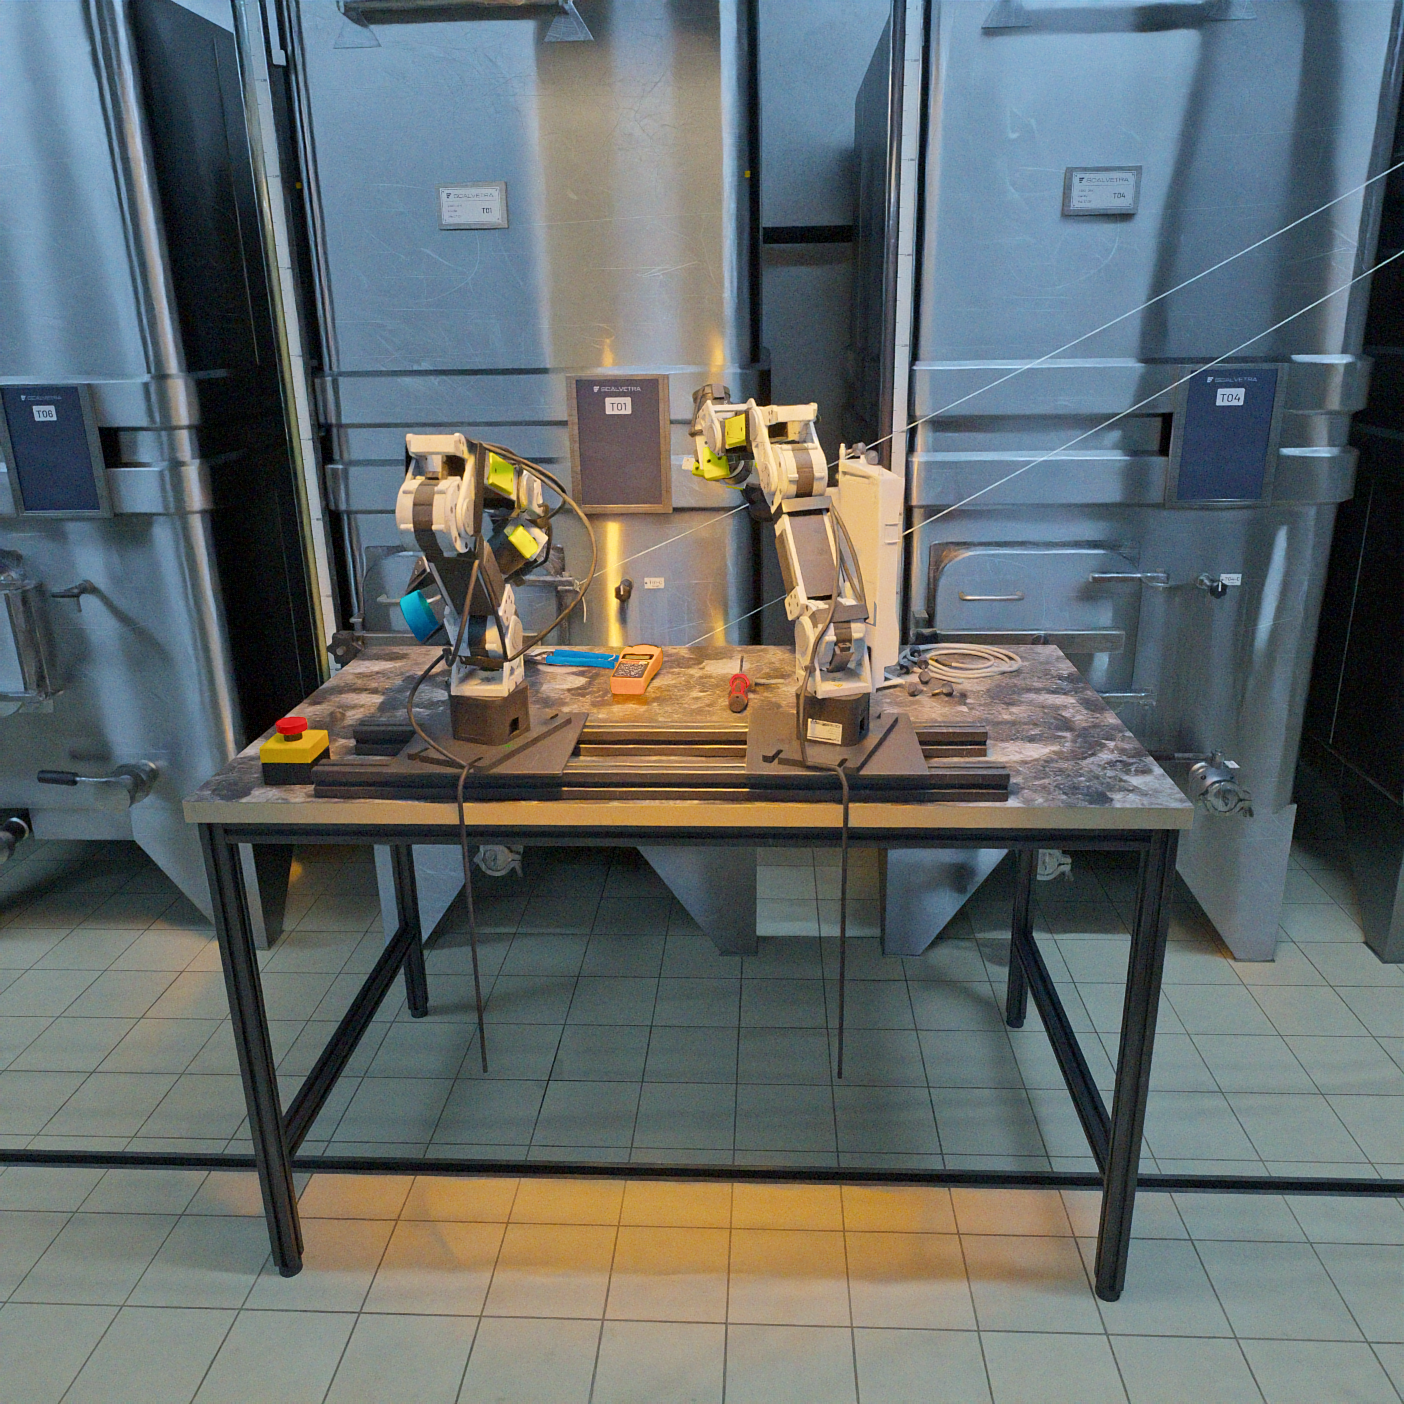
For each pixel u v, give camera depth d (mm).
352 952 2628
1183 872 2466
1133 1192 1603
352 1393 1546
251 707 2535
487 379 2180
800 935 2665
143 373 2232
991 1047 2247
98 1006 2438
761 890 2876
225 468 2368
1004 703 1791
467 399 2194
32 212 2148
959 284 2104
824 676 1504
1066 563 2189
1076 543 2240
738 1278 1719
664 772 1443
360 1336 1633
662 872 2530
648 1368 1575
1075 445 2184
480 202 2091
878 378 2335
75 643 2417
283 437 2703
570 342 2172
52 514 2295
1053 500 2197
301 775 1520
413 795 1472
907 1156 1961
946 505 2214
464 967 2559
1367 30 1944
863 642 1460
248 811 1478
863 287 2967
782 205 3653
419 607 1638
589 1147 1997
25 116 2096
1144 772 1515
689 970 2531
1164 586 2169
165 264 2197
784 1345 1606
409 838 1489
